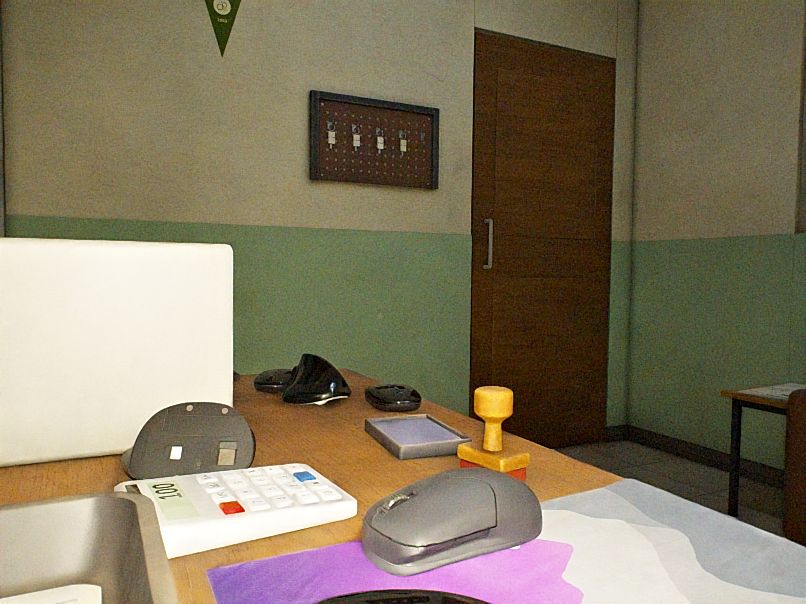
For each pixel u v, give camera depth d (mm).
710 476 2806
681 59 3080
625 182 3337
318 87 2541
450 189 2847
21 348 521
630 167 3349
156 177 2280
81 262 538
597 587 332
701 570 352
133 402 563
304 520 403
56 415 535
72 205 2162
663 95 3180
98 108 2183
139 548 286
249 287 2450
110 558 329
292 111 2497
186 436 495
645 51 3280
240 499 413
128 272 555
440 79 2796
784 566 358
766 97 2693
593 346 3289
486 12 2889
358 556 365
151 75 2256
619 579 341
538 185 3068
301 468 482
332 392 766
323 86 2551
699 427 3010
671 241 3143
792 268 2599
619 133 3301
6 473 508
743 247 2794
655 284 3237
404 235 2748
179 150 2311
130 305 558
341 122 2571
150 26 2246
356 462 548
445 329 2867
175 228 2315
